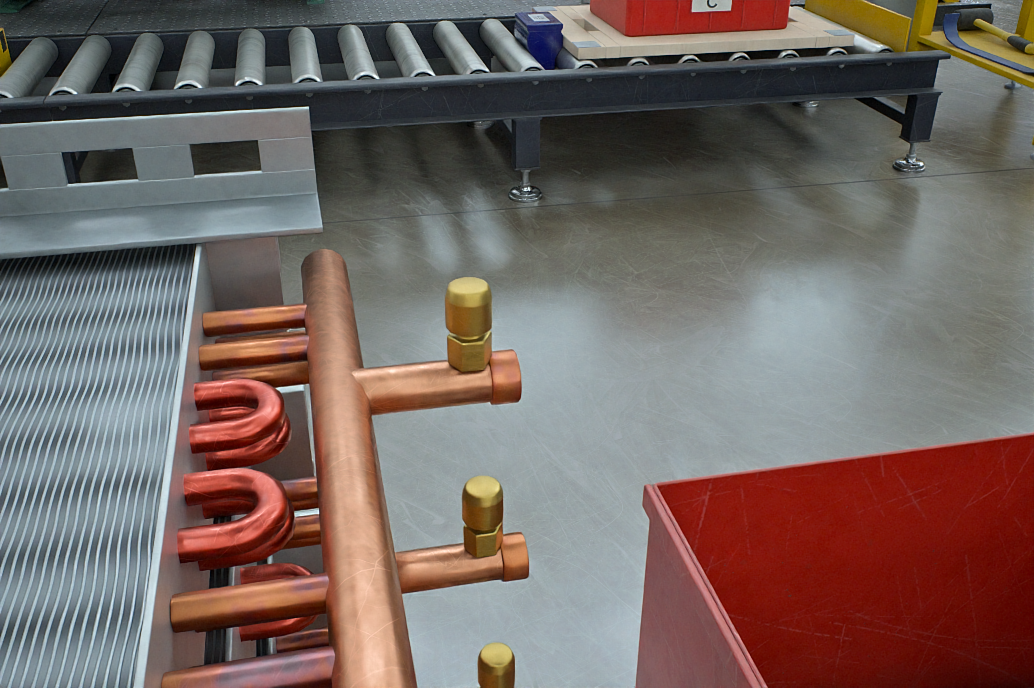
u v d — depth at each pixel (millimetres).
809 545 771
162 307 361
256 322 376
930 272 1833
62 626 226
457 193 2165
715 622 596
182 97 1881
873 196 2162
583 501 1251
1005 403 1452
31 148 399
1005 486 786
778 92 2178
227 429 310
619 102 2111
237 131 414
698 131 2549
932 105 2232
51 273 385
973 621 859
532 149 2080
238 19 2413
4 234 394
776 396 1465
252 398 330
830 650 837
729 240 1954
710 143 2467
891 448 1353
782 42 2160
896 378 1510
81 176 2244
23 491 268
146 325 349
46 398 308
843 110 2716
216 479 288
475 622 1072
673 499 718
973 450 759
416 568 375
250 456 345
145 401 307
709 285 1782
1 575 240
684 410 1431
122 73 1987
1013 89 2907
